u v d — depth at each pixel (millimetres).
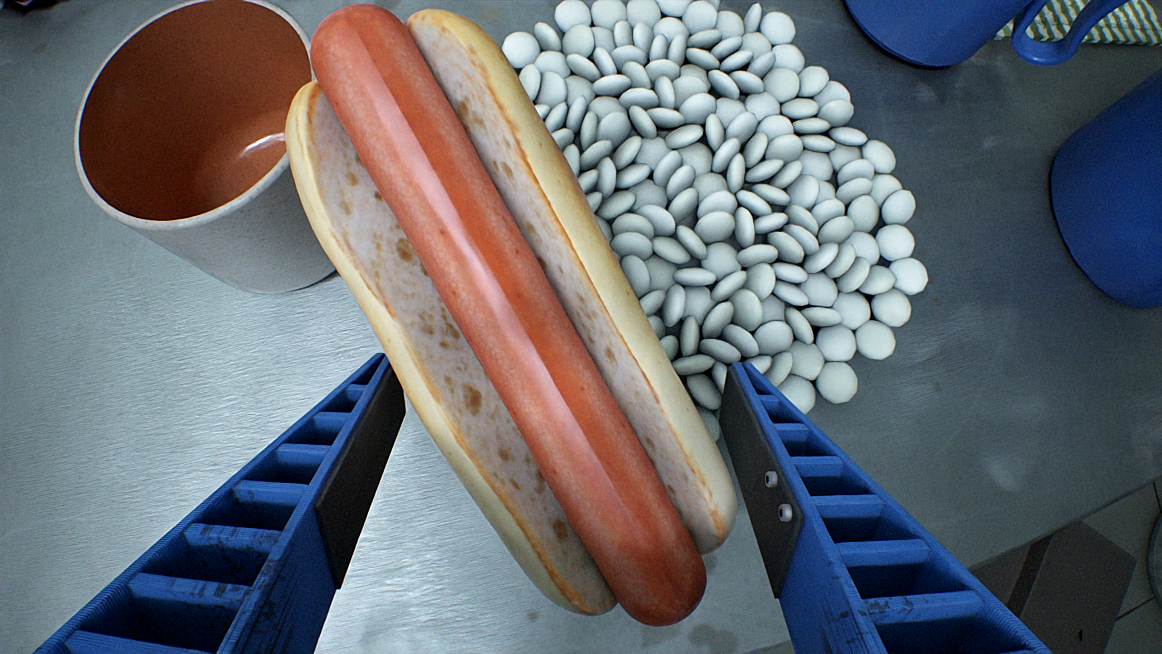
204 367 224
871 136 265
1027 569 1071
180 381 222
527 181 109
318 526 85
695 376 221
